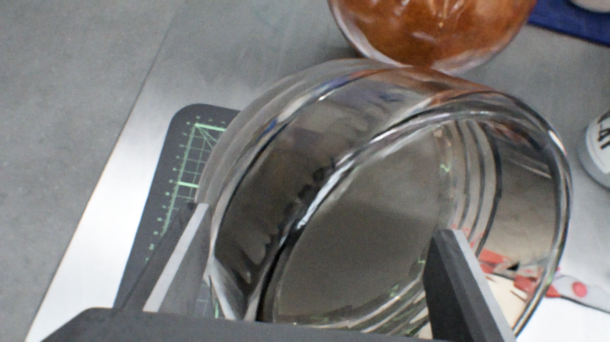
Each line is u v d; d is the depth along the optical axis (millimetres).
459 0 294
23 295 1144
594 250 387
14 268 1165
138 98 387
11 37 1409
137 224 347
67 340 83
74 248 335
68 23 1452
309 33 434
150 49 1454
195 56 409
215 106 390
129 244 341
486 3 297
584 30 475
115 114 1356
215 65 408
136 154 368
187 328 87
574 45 470
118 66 1417
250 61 414
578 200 403
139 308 105
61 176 1267
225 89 400
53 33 1432
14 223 1205
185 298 131
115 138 1329
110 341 83
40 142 1296
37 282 1159
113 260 335
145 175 362
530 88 443
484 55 332
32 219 1215
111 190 355
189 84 398
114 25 1471
